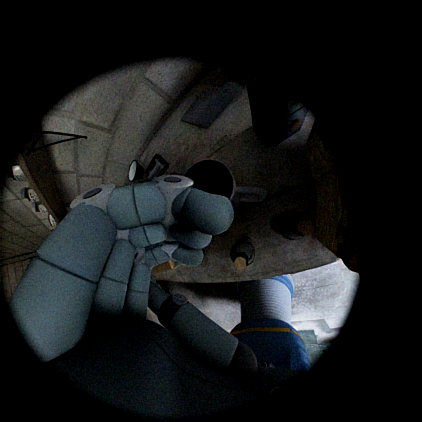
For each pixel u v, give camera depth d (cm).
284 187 10.0
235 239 18.4
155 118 21.0
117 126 18.9
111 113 13.4
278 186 10.7
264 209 13.4
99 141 20.7
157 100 14.4
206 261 24.4
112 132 20.2
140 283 7.5
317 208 6.5
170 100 15.3
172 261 25.7
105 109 11.3
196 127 16.8
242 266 9.6
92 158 25.5
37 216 26.9
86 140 17.3
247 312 46.2
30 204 18.4
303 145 5.1
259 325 30.0
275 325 24.4
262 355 16.9
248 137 10.9
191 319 6.3
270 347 17.7
